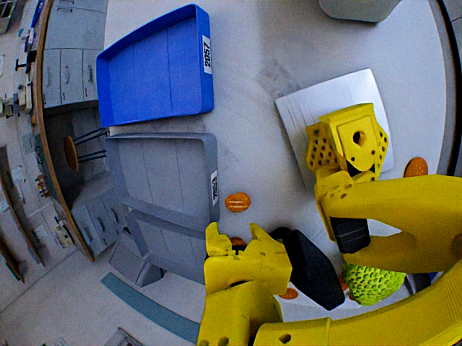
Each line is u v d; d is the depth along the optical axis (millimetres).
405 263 60
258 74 205
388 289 138
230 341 50
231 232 324
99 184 1462
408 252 59
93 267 1290
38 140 773
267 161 247
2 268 509
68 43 681
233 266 112
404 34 95
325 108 180
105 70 279
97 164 1728
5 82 486
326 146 181
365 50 137
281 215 271
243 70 210
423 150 143
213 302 77
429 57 87
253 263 110
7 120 631
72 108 1136
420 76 109
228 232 327
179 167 305
